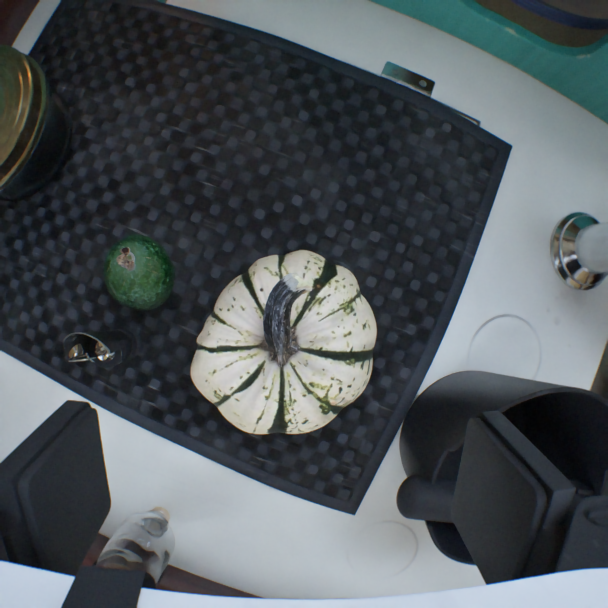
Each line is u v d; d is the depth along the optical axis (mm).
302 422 254
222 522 318
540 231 322
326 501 317
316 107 311
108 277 255
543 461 79
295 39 313
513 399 202
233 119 309
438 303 317
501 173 317
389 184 314
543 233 322
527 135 320
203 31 306
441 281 317
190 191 310
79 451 90
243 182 311
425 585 325
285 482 316
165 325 311
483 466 95
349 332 248
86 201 307
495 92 319
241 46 308
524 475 77
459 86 318
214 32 306
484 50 315
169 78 307
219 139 309
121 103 306
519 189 321
